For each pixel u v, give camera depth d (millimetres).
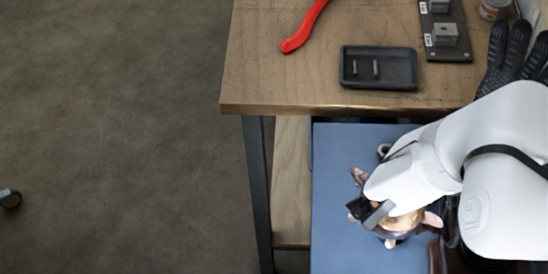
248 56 1360
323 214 1065
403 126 1186
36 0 2914
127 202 2185
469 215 495
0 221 2146
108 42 2719
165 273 2008
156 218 2141
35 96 2520
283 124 2089
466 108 563
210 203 2176
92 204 2183
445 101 1265
